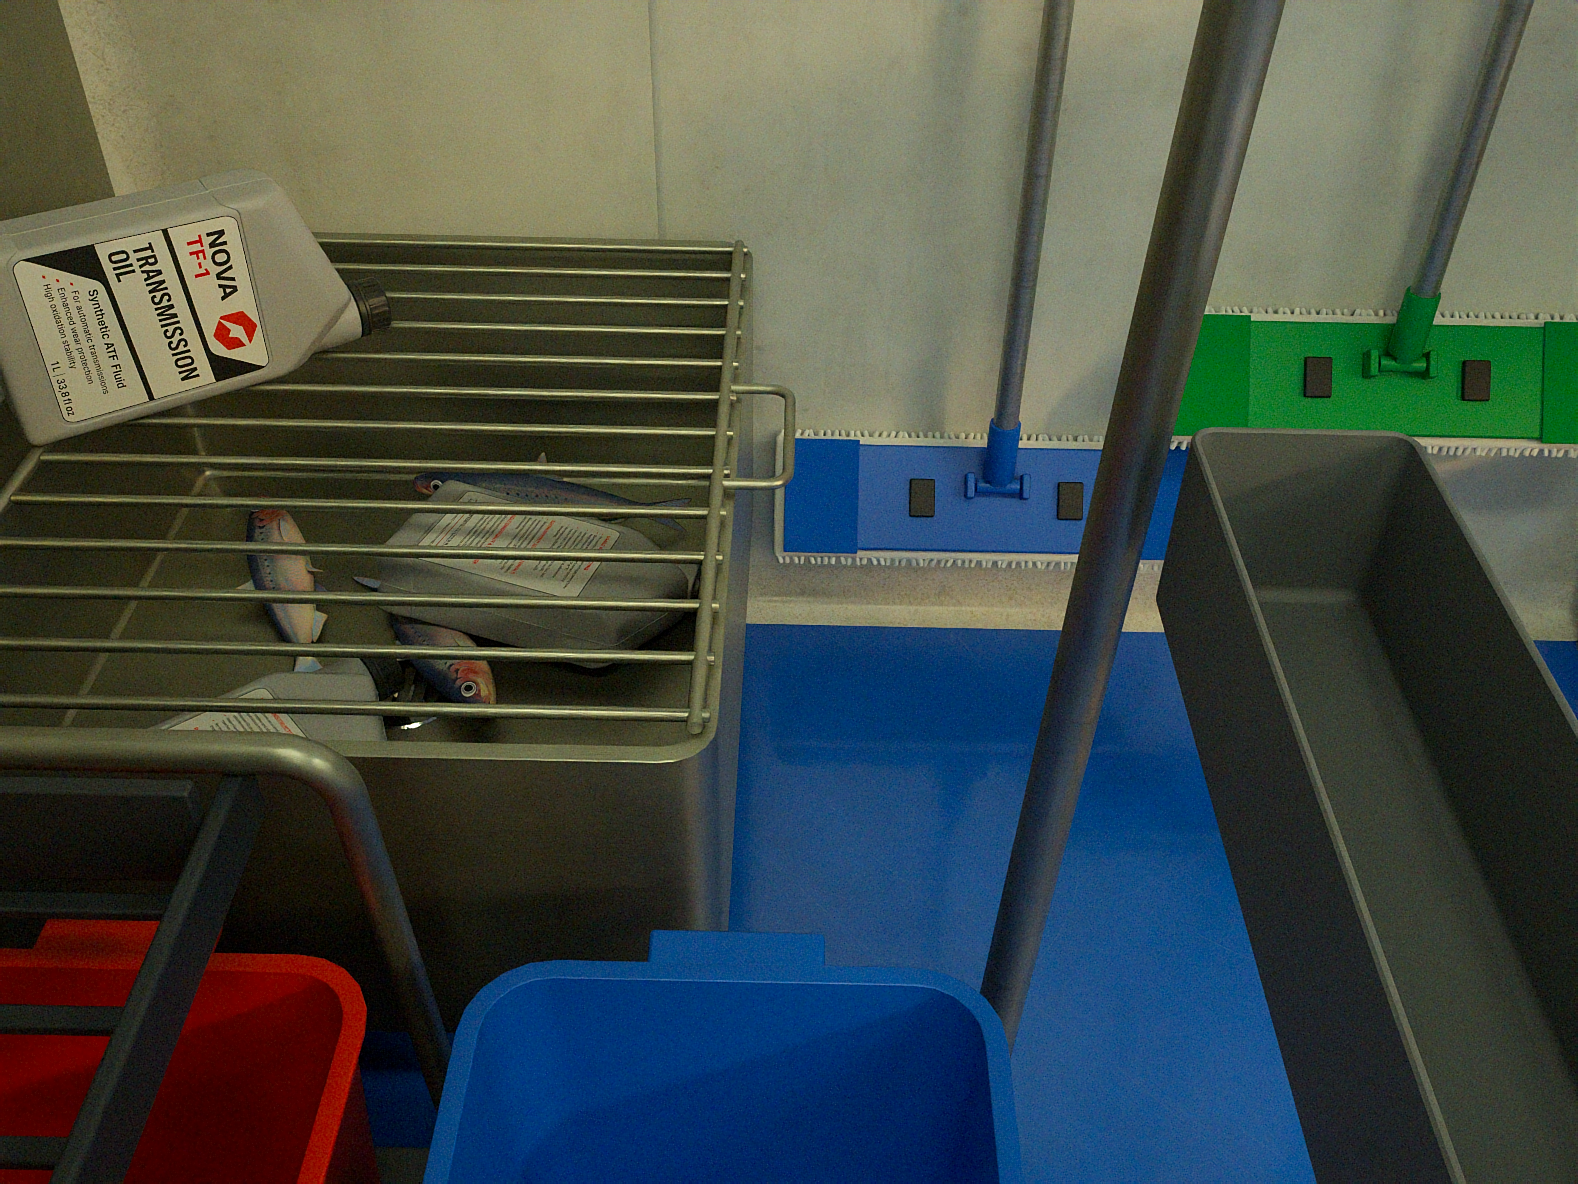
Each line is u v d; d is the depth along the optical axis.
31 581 1.096
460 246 1.233
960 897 1.250
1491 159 1.229
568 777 0.796
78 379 0.974
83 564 1.176
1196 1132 1.085
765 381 1.376
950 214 1.267
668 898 0.860
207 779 0.800
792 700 1.433
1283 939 0.420
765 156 1.236
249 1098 0.796
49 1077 0.786
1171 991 1.180
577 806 0.810
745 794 1.337
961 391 1.380
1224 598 0.484
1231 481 0.547
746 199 1.261
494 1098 0.737
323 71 1.195
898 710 1.424
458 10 1.162
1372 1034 0.355
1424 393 1.303
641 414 1.363
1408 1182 0.333
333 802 0.684
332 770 0.676
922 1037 0.754
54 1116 0.808
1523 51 1.172
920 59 1.182
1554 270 1.293
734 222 1.274
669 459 1.395
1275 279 1.302
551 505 0.947
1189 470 0.530
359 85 1.202
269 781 0.801
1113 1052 1.136
